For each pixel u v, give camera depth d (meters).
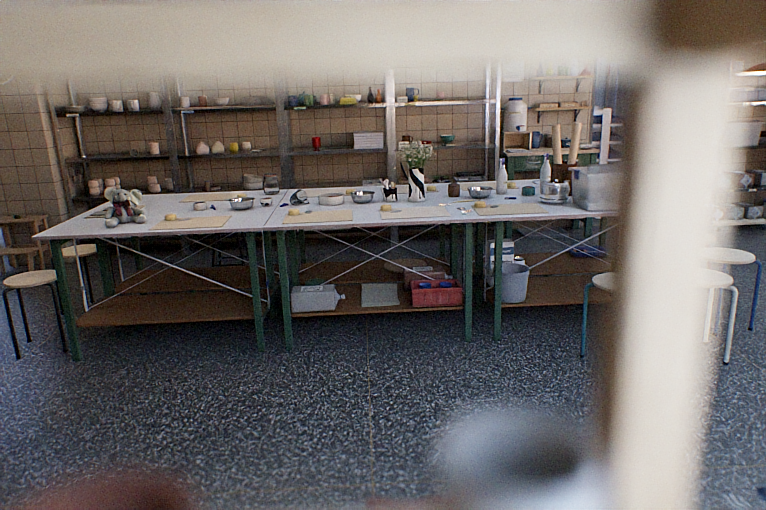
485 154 5.915
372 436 2.618
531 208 3.454
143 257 5.610
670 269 0.331
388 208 3.514
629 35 0.299
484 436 0.324
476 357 3.334
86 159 5.336
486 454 0.327
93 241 5.545
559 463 0.317
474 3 0.292
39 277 3.549
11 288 3.447
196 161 5.828
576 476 0.307
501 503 0.256
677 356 0.346
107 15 0.287
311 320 3.947
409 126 5.819
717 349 3.340
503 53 0.299
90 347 3.650
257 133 5.778
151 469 2.448
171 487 0.339
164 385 3.142
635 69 0.305
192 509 0.316
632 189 0.332
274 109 5.282
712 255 0.329
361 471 2.384
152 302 3.766
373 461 2.444
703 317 0.340
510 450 0.329
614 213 0.357
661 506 0.374
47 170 5.240
